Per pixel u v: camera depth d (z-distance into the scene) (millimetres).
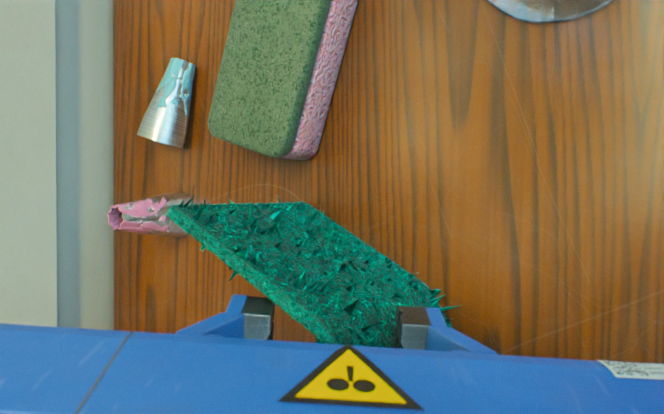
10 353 137
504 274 246
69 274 347
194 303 330
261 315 186
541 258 239
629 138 222
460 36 252
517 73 241
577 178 231
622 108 223
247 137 271
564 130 233
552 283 237
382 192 272
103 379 130
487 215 249
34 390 124
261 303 194
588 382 144
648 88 218
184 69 314
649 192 219
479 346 174
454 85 254
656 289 219
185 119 317
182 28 328
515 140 242
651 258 220
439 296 260
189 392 128
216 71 317
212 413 121
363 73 275
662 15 215
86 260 356
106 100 364
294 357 145
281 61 261
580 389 141
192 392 128
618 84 223
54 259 330
